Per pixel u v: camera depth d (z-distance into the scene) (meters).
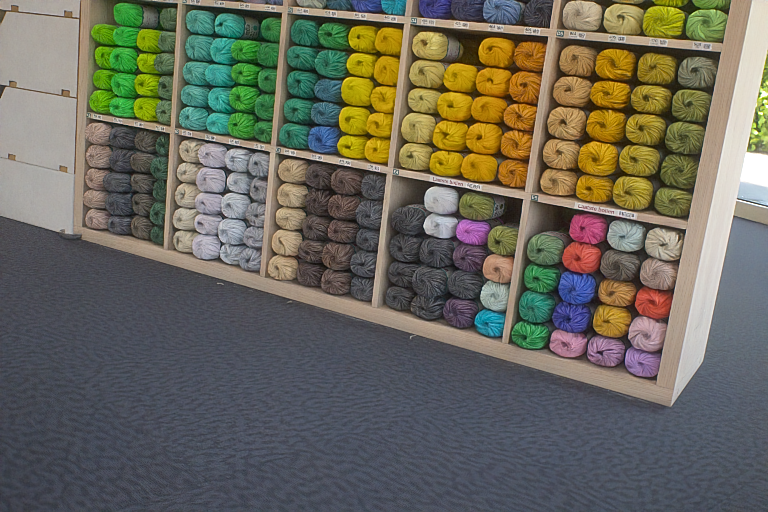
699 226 1.685
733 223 4.639
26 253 2.357
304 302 2.197
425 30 2.014
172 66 2.324
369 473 1.324
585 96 1.793
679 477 1.438
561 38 1.804
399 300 2.070
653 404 1.765
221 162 2.299
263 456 1.339
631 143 1.948
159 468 1.263
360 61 2.037
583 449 1.505
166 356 1.713
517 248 1.886
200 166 2.363
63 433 1.337
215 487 1.228
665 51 1.833
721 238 1.913
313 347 1.869
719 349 2.218
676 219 1.711
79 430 1.353
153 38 2.351
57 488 1.176
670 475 1.442
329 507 1.210
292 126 2.140
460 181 1.933
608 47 1.945
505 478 1.361
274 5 2.123
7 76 2.657
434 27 1.967
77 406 1.439
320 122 2.108
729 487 1.423
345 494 1.251
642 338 1.778
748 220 4.836
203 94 2.300
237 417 1.469
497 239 1.906
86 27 2.457
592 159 1.773
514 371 1.866
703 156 1.664
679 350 1.737
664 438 1.596
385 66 1.997
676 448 1.556
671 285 1.742
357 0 2.004
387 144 2.034
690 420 1.701
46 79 2.570
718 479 1.448
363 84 2.039
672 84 1.751
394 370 1.786
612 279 1.797
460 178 1.967
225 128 2.283
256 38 2.322
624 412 1.702
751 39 1.675
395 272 2.066
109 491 1.184
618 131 1.766
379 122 2.014
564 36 1.770
